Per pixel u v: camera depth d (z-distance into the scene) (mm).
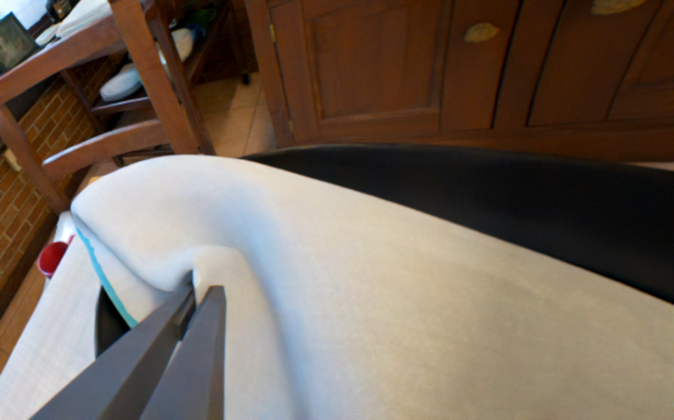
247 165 113
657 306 78
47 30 1530
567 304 74
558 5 661
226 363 105
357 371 70
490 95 774
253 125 1333
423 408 66
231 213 110
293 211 91
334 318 75
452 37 729
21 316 1249
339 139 973
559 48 696
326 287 78
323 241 83
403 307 72
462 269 76
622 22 656
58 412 61
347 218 86
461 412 66
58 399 64
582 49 689
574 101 740
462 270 76
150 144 715
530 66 723
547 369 71
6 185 1357
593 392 72
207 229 128
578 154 788
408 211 92
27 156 802
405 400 66
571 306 74
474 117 811
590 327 73
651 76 697
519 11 678
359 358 70
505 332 70
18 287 1367
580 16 663
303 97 933
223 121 1452
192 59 1178
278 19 827
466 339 69
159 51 1135
